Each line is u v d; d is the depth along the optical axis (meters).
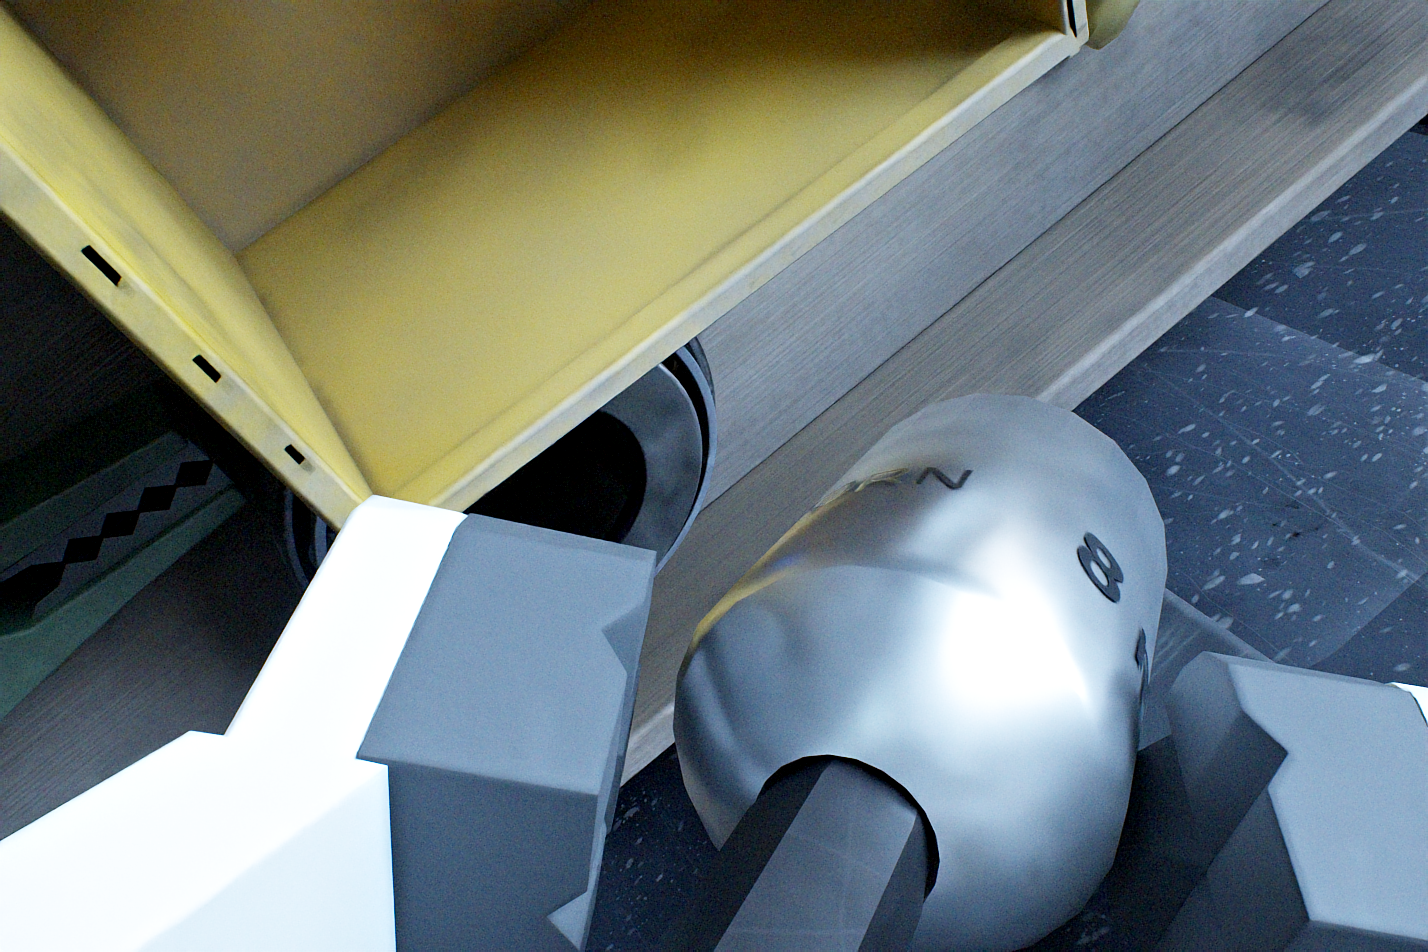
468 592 0.053
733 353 0.244
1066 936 0.239
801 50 0.157
